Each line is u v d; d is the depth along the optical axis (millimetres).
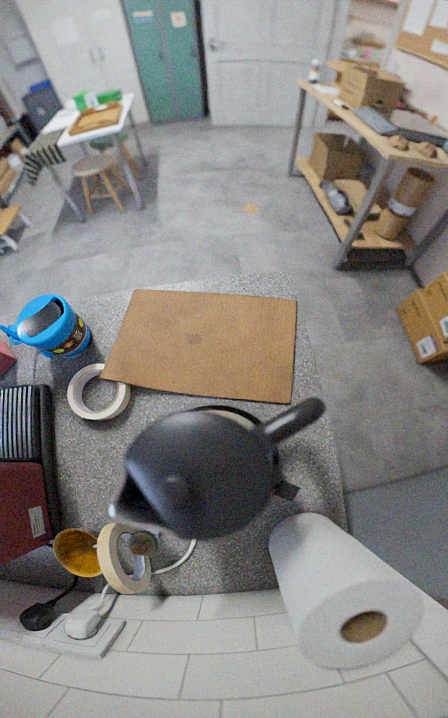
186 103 2065
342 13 856
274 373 445
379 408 1318
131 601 319
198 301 487
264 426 228
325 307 1494
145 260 1624
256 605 298
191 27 1160
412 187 1005
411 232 1485
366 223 1453
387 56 821
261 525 378
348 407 1325
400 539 579
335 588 163
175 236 1680
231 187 1837
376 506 906
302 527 319
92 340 475
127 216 1767
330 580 177
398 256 1613
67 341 401
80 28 950
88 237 1718
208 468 197
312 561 222
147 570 328
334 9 827
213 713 108
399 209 1166
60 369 459
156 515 222
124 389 420
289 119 2116
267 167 1929
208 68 1528
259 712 107
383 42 1364
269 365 449
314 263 1589
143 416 432
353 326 1457
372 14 1021
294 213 1732
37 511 325
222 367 449
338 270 1573
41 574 345
